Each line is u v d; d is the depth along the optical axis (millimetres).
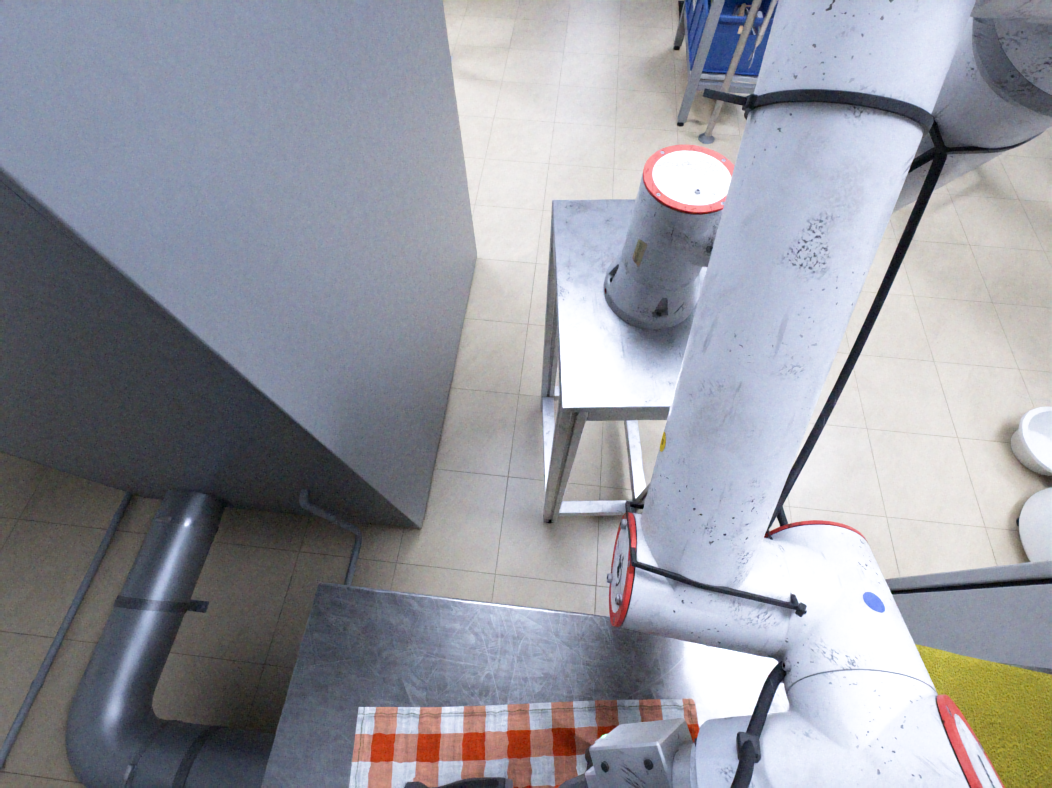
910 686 252
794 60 201
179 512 1214
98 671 1057
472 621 512
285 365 606
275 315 574
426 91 1056
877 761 229
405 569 1383
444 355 1483
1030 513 1385
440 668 493
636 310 692
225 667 1273
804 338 227
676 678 490
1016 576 613
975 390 1648
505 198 2050
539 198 2051
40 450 994
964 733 235
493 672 492
